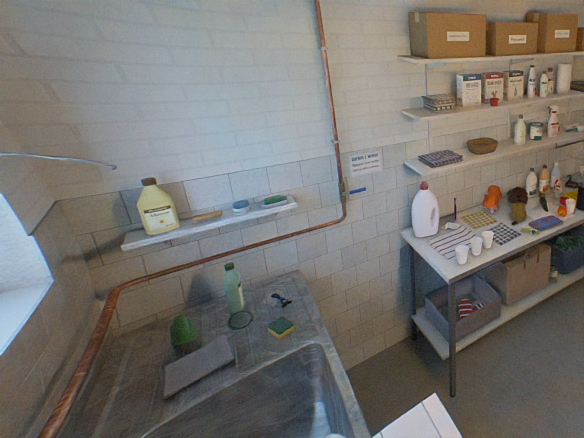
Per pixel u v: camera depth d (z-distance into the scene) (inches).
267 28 73.09
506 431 90.03
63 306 60.94
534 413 93.90
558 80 117.33
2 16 60.36
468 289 119.03
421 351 109.65
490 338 114.24
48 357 57.19
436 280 115.49
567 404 96.23
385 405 95.33
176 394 62.22
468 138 108.58
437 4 92.37
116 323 73.83
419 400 96.38
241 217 73.25
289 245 85.92
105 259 70.25
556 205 118.26
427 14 80.68
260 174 78.60
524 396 97.71
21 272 58.13
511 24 94.96
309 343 67.82
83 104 64.20
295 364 67.20
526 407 95.16
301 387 68.93
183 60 67.78
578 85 122.58
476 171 113.80
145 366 67.35
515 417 92.90
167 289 75.63
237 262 80.67
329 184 87.58
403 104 93.59
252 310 75.78
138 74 65.71
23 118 62.72
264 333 70.50
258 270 83.51
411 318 111.23
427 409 47.65
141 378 65.65
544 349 111.06
